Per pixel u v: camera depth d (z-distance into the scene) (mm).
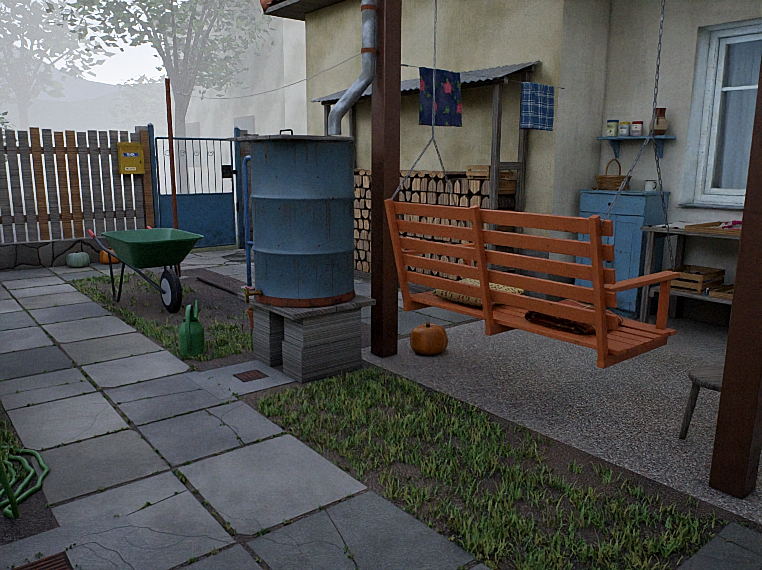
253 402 2943
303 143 3001
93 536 1870
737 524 1953
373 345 3676
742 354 2045
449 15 5232
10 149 6204
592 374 3358
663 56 4474
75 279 5920
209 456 2400
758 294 1983
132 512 2007
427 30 5458
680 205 4474
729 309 4330
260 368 3411
